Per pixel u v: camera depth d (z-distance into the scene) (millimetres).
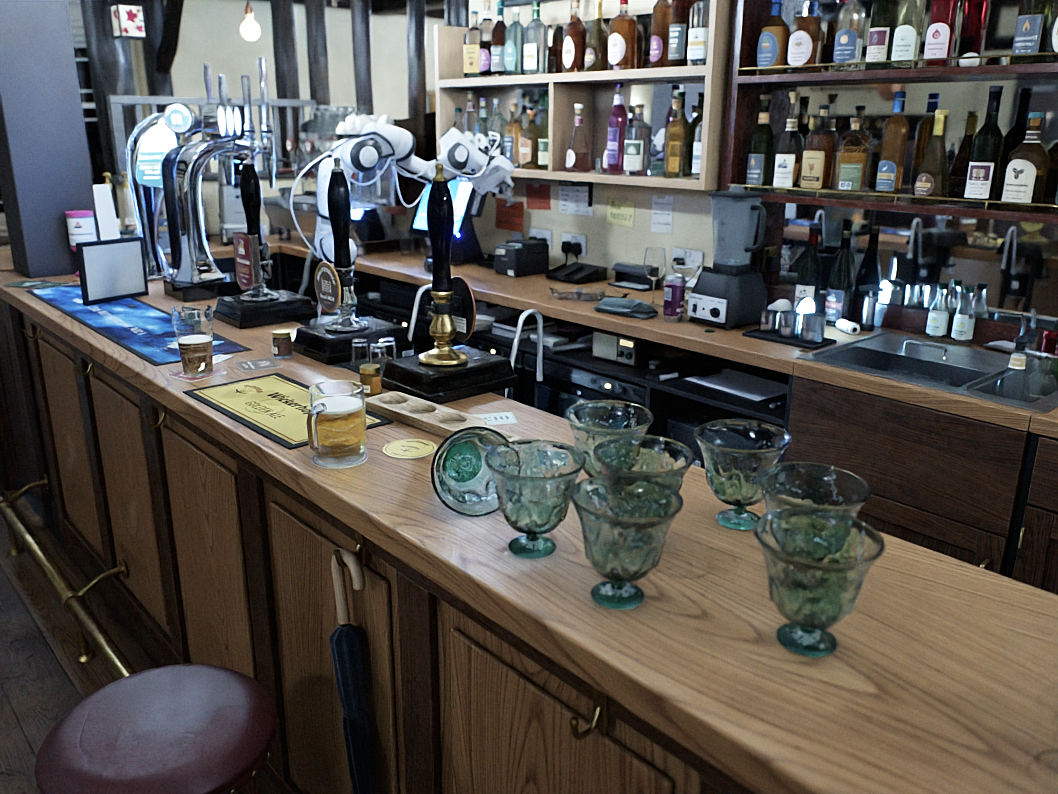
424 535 1217
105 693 1376
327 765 1820
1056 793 752
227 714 1329
